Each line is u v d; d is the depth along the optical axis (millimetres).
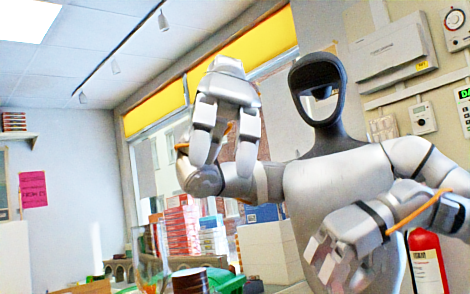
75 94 4002
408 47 1898
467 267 1844
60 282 4017
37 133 3888
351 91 2306
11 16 2472
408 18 1938
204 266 2487
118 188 4644
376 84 2083
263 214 2341
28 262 1090
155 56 3515
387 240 519
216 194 742
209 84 509
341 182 712
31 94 3843
